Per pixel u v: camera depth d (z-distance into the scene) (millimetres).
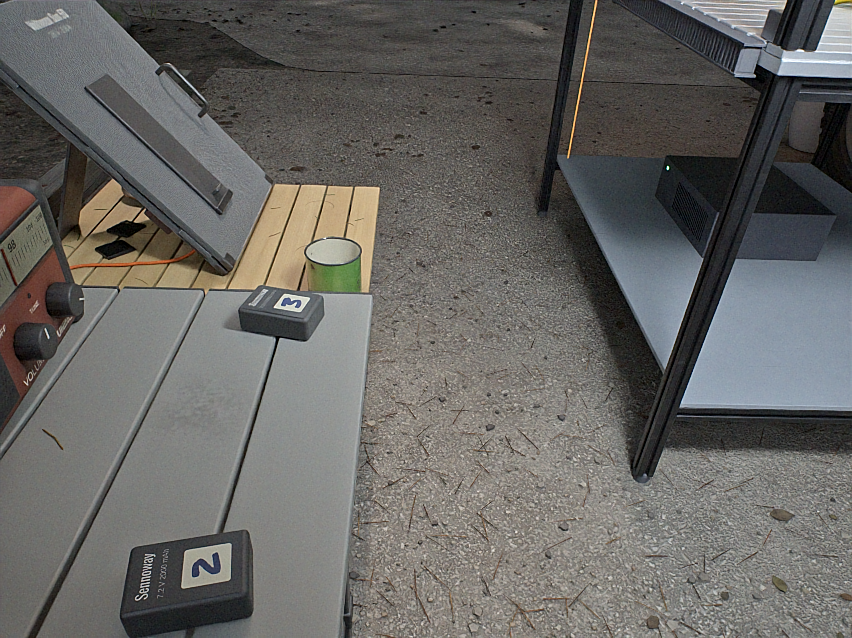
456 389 1515
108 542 330
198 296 522
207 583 290
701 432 1428
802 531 1217
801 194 1664
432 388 1514
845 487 1312
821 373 1256
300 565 323
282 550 330
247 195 1188
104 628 293
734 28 924
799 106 2942
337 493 362
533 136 3050
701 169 1785
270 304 479
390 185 2498
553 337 1705
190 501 354
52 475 364
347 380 443
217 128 1232
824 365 1278
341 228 1191
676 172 1795
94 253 1078
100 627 293
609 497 1266
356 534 1171
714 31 926
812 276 1575
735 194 928
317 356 463
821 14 771
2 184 415
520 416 1447
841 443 1417
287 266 1068
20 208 403
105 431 394
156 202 952
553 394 1514
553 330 1731
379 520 1198
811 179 2116
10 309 388
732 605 1084
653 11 1160
